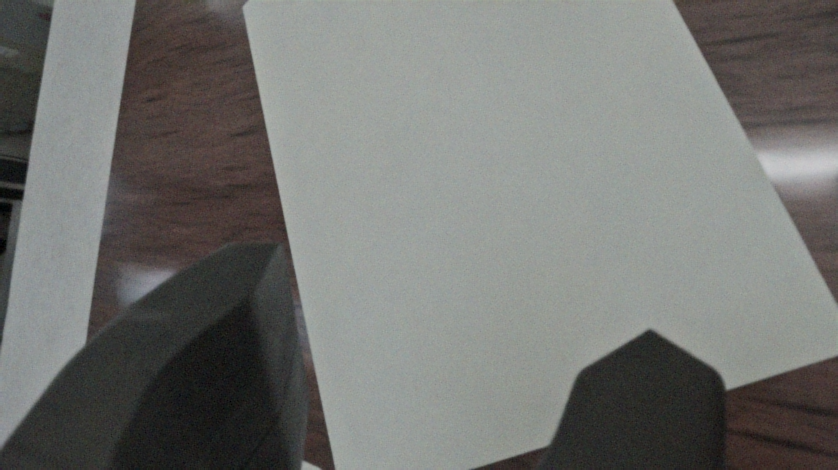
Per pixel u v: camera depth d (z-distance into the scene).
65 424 0.089
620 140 0.210
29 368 0.566
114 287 0.462
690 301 0.189
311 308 0.306
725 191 0.186
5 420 0.594
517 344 0.227
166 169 0.429
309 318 0.307
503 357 0.230
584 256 0.214
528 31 0.240
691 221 0.191
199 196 0.394
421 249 0.263
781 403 0.170
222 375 0.117
